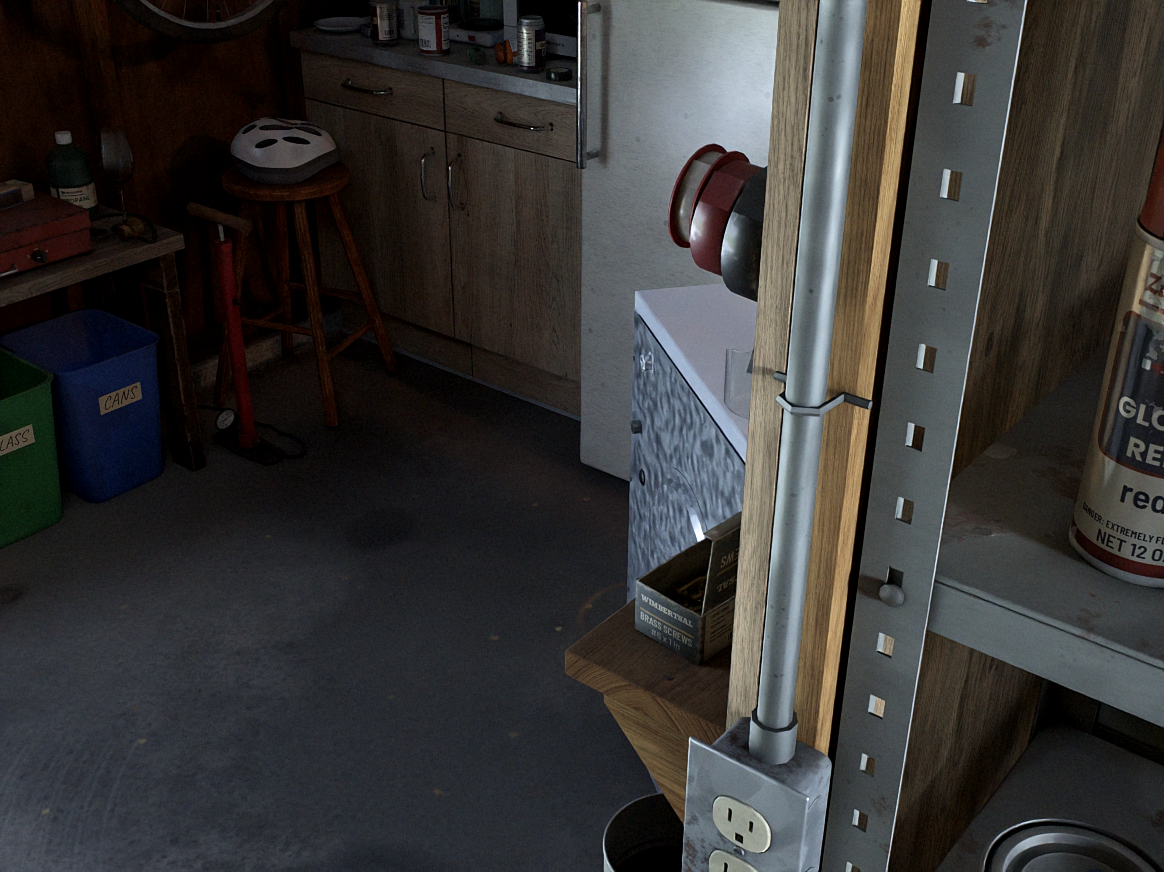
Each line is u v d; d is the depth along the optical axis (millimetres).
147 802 2233
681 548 1888
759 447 623
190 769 2304
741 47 2478
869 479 612
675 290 2021
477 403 3560
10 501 2888
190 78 3459
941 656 927
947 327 547
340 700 2469
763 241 578
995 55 492
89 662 2567
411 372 3730
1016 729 1179
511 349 3443
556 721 2419
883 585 618
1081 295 926
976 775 1114
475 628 2668
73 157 3006
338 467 3248
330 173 3320
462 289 3477
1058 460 695
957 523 640
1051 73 746
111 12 3228
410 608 2728
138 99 3358
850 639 657
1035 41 713
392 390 3628
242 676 2531
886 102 517
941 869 903
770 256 579
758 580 655
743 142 2554
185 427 3166
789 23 531
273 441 3366
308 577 2827
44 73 3140
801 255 540
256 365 3767
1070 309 916
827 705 661
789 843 652
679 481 1885
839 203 525
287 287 3647
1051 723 1037
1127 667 556
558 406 3505
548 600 2755
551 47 3201
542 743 2366
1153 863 749
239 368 3209
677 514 1889
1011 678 1107
